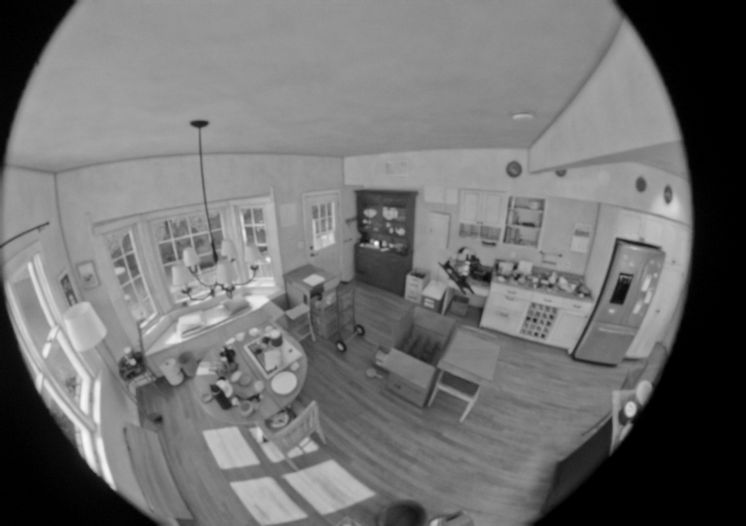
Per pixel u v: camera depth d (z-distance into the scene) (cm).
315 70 63.8
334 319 283.0
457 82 68.0
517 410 126.5
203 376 128.4
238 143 181.2
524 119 86.5
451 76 63.8
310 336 283.2
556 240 215.9
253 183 259.7
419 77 68.2
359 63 59.9
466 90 74.2
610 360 101.8
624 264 103.4
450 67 57.3
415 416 154.5
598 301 135.2
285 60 54.9
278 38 42.8
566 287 182.0
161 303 210.5
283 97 86.5
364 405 173.8
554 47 28.5
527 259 251.0
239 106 89.3
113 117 55.0
